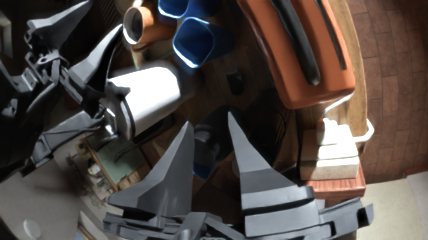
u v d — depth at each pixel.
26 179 0.901
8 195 0.511
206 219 0.067
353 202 0.053
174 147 0.109
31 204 0.789
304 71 0.090
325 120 0.217
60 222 1.114
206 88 0.350
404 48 0.471
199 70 0.330
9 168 0.078
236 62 0.288
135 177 2.588
